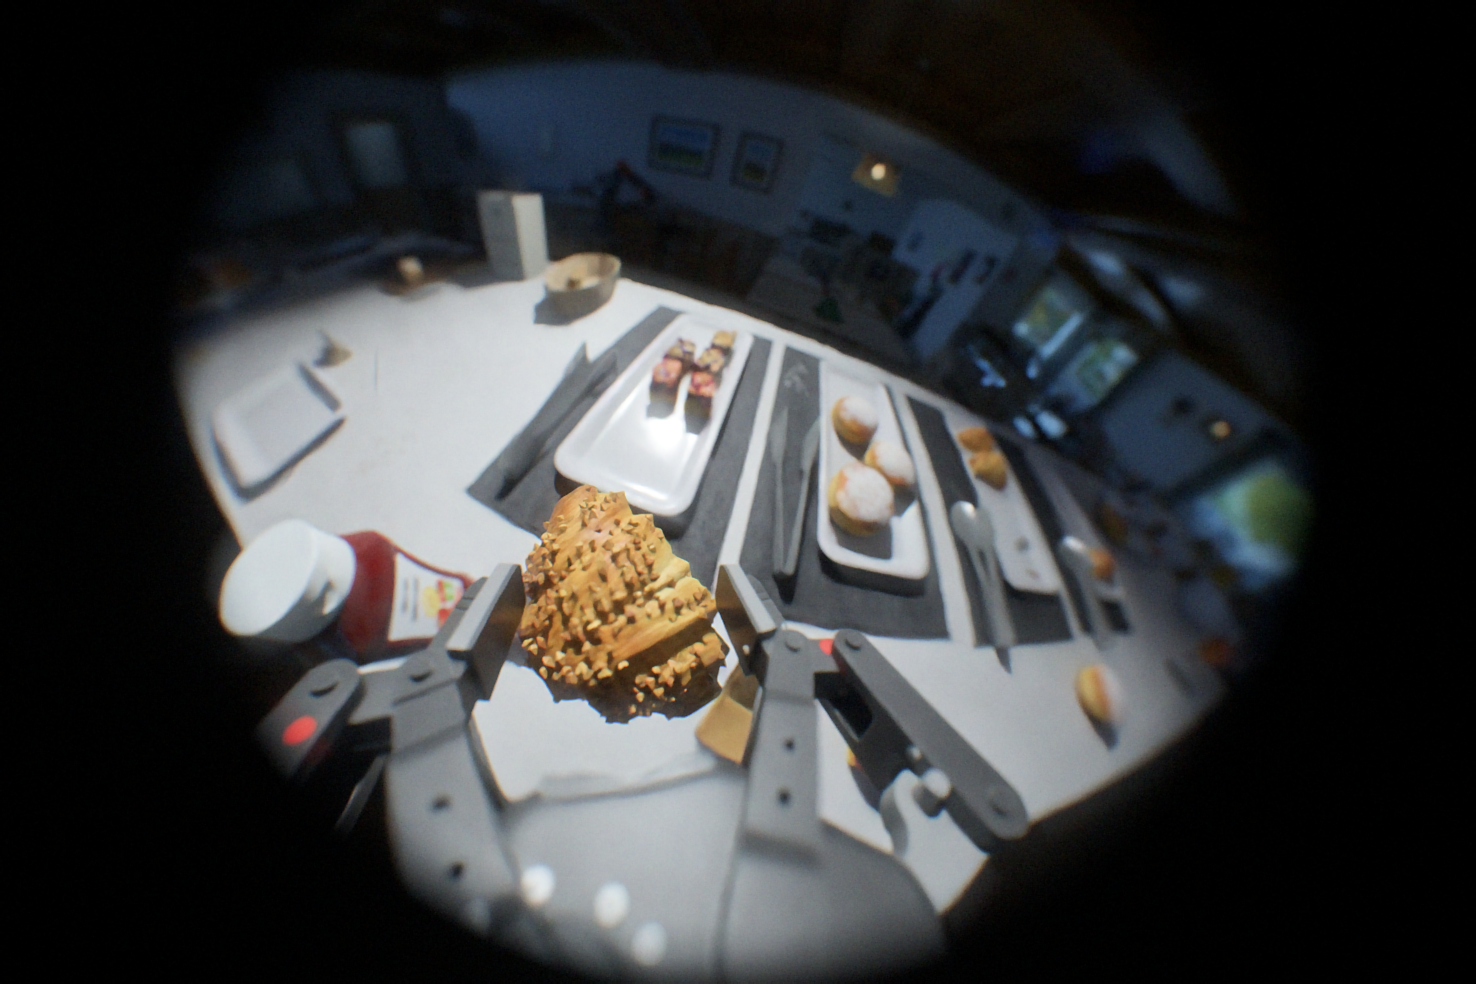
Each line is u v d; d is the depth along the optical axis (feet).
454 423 0.958
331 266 1.459
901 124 6.115
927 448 1.716
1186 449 4.784
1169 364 5.830
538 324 1.620
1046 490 1.709
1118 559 1.390
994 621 0.841
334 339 0.959
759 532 1.026
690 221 10.112
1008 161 5.310
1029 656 0.778
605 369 1.274
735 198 9.234
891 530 1.153
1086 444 9.112
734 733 0.506
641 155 8.553
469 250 2.292
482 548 0.694
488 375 1.204
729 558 0.943
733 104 6.922
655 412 1.312
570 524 0.296
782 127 7.203
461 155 8.627
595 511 0.318
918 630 0.835
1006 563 1.130
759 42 4.962
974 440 1.768
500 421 1.051
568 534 0.281
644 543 0.310
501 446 0.973
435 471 0.791
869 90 5.322
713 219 9.878
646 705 0.199
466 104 6.928
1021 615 0.919
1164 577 1.334
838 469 1.353
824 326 5.379
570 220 8.833
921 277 14.803
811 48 4.831
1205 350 4.329
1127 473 5.957
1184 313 4.162
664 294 2.376
